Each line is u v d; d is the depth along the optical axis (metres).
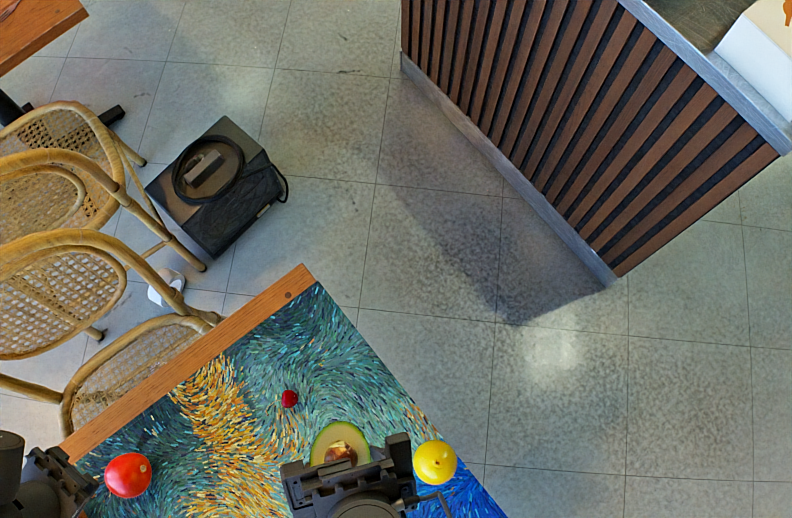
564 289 1.667
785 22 0.772
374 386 0.847
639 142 1.136
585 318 1.640
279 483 0.803
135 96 1.880
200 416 0.832
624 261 1.480
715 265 1.689
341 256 1.700
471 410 1.560
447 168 1.790
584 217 1.533
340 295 1.663
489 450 1.526
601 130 1.233
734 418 1.543
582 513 1.470
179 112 1.858
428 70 1.748
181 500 0.794
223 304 1.654
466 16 1.369
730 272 1.682
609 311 1.646
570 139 1.341
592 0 0.992
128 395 0.842
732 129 0.917
